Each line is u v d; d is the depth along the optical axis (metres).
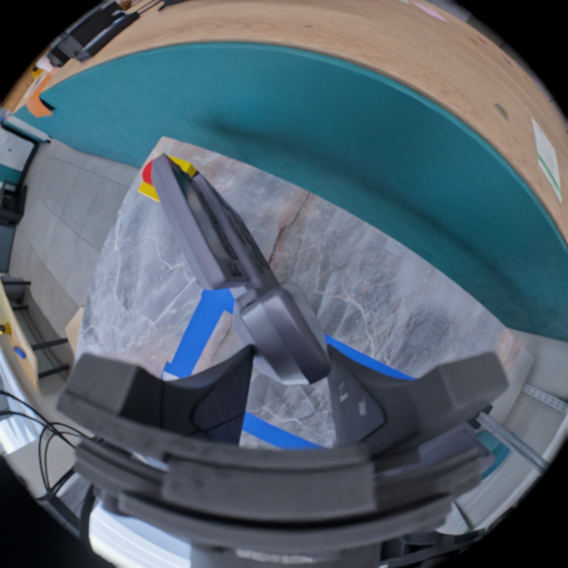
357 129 0.233
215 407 0.072
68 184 1.220
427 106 0.138
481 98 0.121
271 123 0.302
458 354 0.290
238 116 0.311
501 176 0.143
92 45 0.145
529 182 0.119
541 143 0.107
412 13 0.123
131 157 0.905
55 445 0.583
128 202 0.340
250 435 0.318
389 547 0.068
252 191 0.321
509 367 0.274
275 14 0.143
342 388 0.096
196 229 0.121
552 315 0.234
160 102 0.316
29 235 1.288
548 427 0.153
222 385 0.081
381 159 0.268
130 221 0.339
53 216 1.234
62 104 0.327
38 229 1.264
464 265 0.406
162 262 0.332
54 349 1.224
